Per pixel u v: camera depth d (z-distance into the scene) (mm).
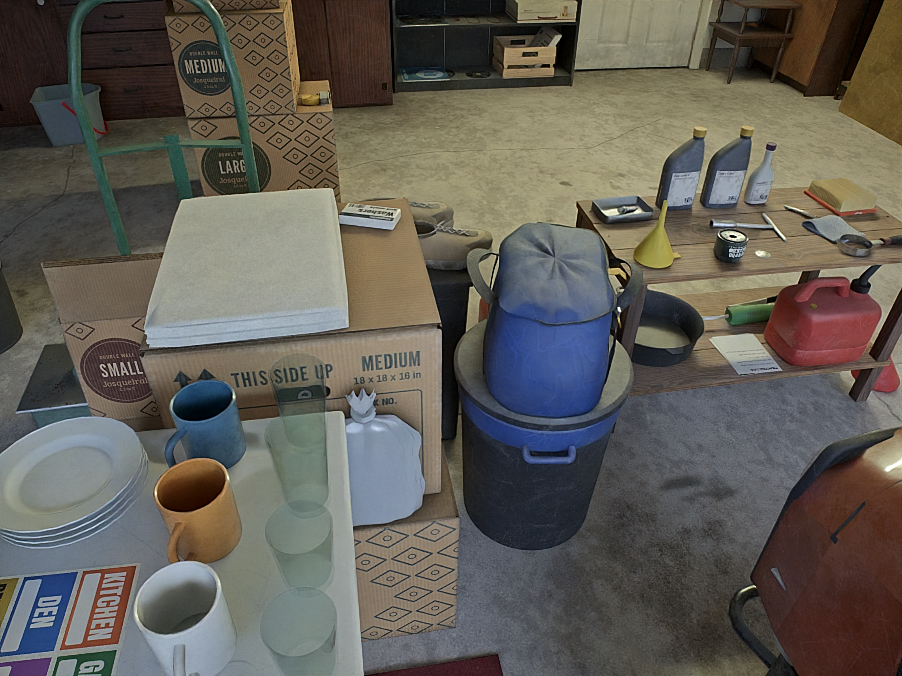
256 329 994
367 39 3994
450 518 1236
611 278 2651
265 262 1108
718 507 1756
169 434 927
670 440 1950
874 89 4034
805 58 4502
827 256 1729
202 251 1136
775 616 957
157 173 3416
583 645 1454
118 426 870
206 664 641
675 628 1485
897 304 1883
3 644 679
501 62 4512
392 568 1301
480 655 1434
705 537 1681
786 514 933
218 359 1002
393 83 4531
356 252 1205
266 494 846
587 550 1649
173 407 842
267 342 1005
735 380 1915
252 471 876
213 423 822
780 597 944
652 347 1884
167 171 3436
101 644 682
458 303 1628
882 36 3957
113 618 706
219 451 852
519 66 4732
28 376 2144
